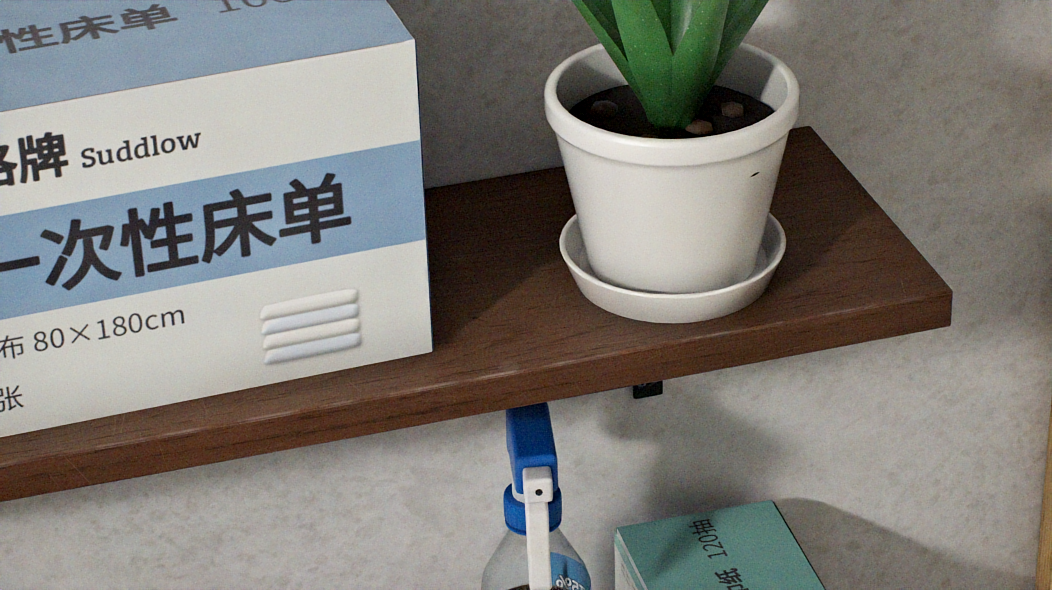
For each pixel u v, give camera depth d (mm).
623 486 1629
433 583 1624
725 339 1345
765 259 1389
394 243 1298
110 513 1534
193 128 1234
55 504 1521
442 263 1413
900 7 1520
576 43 1472
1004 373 1671
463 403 1319
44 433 1283
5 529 1519
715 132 1341
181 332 1284
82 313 1262
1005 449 1702
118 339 1275
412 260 1306
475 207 1464
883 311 1365
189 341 1288
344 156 1267
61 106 1208
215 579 1577
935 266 1615
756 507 1628
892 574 1725
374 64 1248
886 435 1668
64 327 1262
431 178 1488
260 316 1294
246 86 1233
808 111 1536
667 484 1637
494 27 1453
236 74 1228
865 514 1694
